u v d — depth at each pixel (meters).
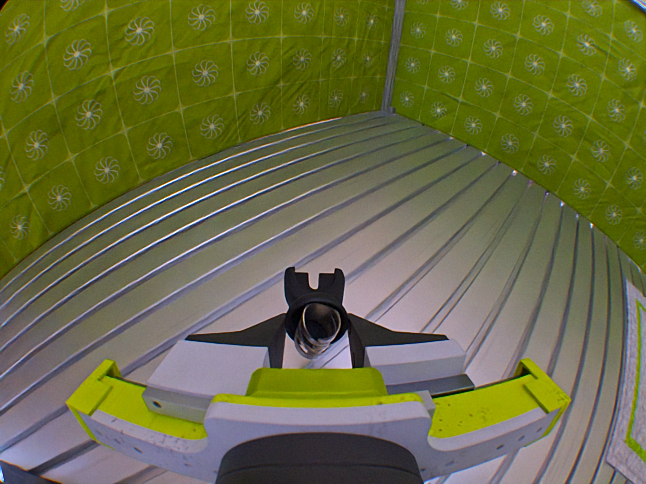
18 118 0.133
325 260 0.281
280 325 0.124
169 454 0.051
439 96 0.570
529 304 0.249
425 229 0.328
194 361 0.077
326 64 0.491
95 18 0.147
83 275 0.232
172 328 0.208
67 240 0.273
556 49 0.287
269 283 0.264
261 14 0.327
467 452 0.056
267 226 0.313
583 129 0.335
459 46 0.452
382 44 0.547
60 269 0.231
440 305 0.247
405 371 0.084
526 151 0.471
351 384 0.058
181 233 0.305
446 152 0.522
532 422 0.057
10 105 0.108
